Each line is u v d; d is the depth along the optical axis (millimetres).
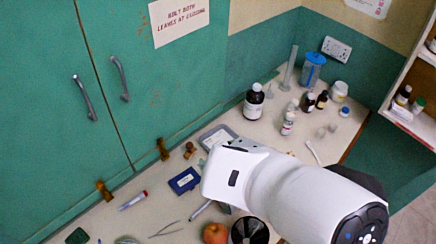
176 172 905
